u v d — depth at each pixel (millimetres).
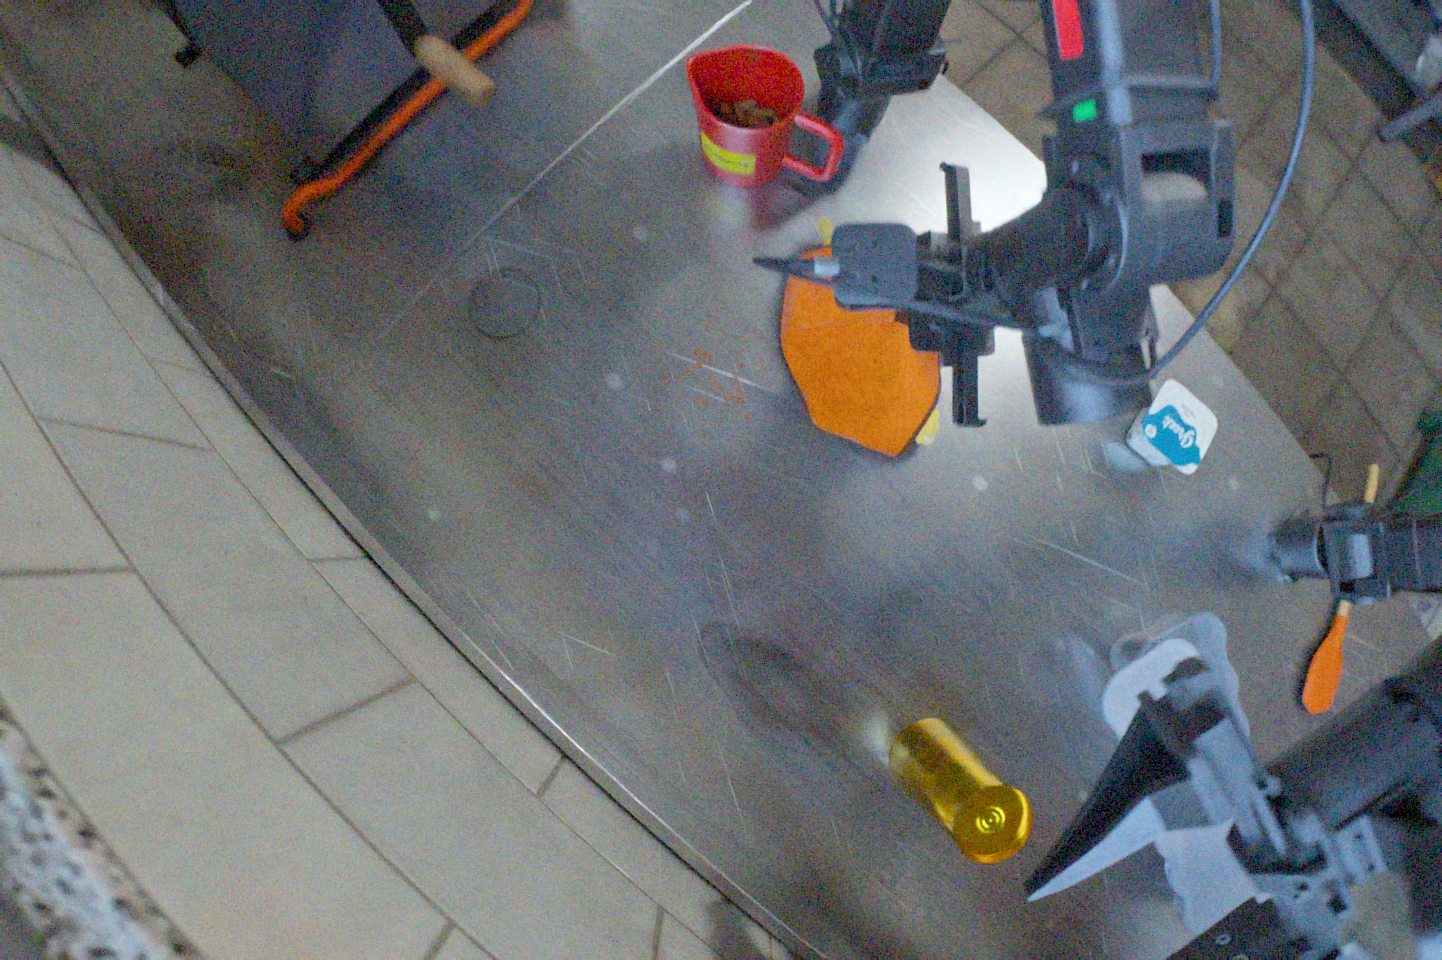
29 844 143
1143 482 581
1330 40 1514
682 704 574
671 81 592
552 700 516
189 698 231
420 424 581
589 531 578
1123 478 581
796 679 574
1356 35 1517
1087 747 573
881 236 376
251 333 584
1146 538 579
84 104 594
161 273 513
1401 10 1315
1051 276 295
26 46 598
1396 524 425
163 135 591
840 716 573
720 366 583
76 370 320
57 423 273
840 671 575
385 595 463
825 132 496
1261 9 1515
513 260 586
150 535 283
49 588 204
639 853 442
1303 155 1498
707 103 549
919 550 578
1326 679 559
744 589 577
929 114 592
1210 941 233
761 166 549
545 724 484
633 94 593
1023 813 430
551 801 411
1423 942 119
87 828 153
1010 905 567
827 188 589
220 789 210
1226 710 210
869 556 578
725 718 573
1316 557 521
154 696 215
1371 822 171
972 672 575
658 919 386
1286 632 576
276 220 588
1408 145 1504
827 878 568
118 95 594
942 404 583
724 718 573
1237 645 576
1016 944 566
